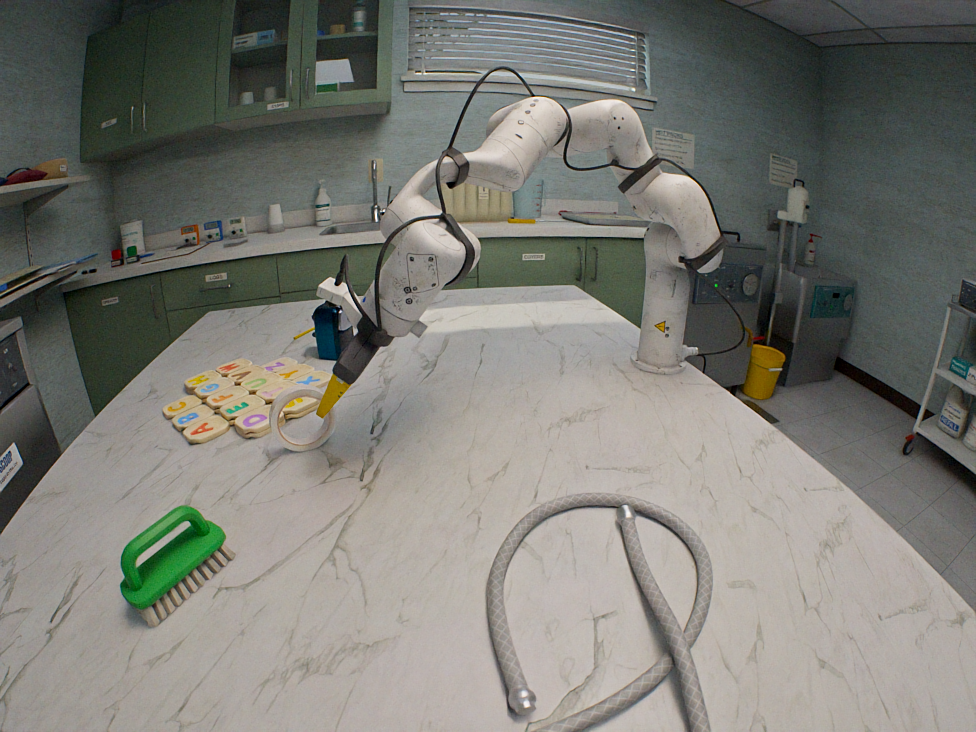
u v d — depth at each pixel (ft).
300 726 0.906
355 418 2.491
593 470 2.059
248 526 1.644
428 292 1.775
